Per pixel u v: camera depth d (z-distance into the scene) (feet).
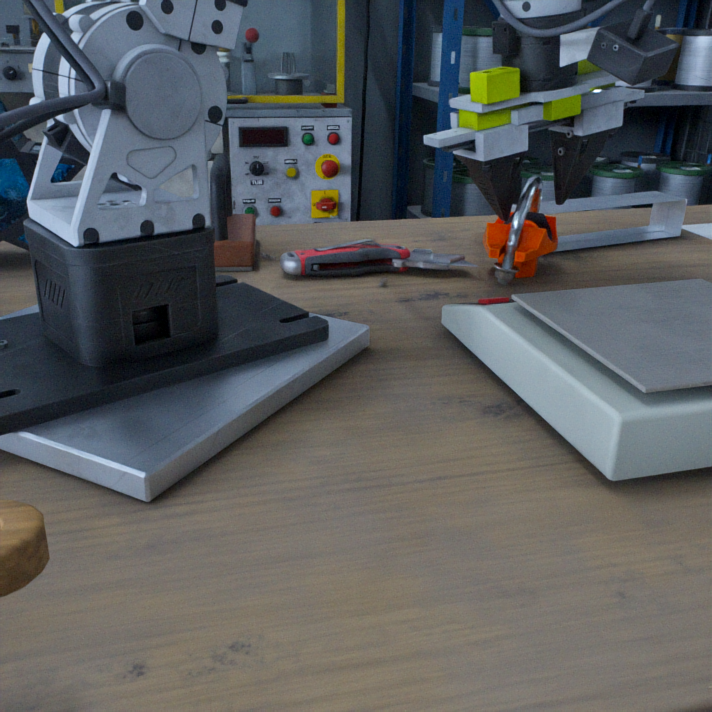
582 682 0.883
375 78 8.097
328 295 2.053
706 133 9.290
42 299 1.511
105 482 1.204
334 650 0.917
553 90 1.952
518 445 1.358
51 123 1.422
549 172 7.668
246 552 1.077
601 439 1.227
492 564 1.064
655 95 7.362
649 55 1.738
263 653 0.911
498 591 1.015
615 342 1.366
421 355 1.706
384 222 2.774
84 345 1.408
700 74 7.574
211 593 1.001
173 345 1.485
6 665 0.891
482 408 1.482
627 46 1.755
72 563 1.051
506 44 1.916
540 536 1.124
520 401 1.512
